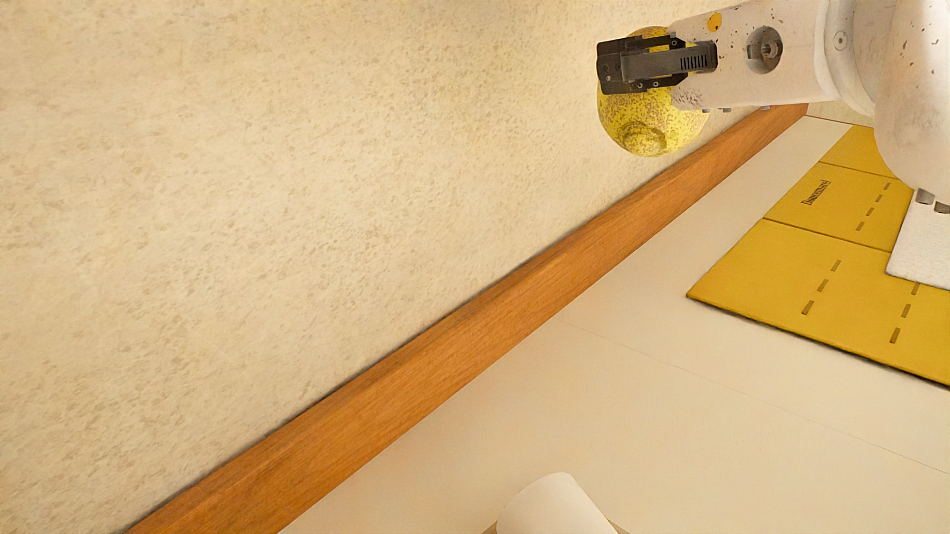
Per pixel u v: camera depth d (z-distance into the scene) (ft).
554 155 1.992
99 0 0.923
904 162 0.616
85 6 0.911
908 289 2.209
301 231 1.331
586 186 2.204
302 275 1.366
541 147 1.924
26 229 0.936
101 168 0.994
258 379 1.354
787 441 1.657
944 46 0.560
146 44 0.992
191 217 1.135
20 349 0.975
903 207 2.761
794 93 1.030
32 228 0.942
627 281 2.314
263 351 1.344
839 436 1.670
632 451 1.633
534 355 1.961
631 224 2.391
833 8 0.967
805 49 0.988
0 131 0.875
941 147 0.569
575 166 2.109
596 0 1.925
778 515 1.464
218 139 1.132
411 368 1.621
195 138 1.099
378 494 1.520
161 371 1.174
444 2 1.453
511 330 1.944
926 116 0.573
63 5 0.890
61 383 1.039
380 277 1.552
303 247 1.347
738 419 1.727
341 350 1.521
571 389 1.831
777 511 1.473
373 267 1.524
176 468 1.258
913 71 0.586
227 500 1.282
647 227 2.515
